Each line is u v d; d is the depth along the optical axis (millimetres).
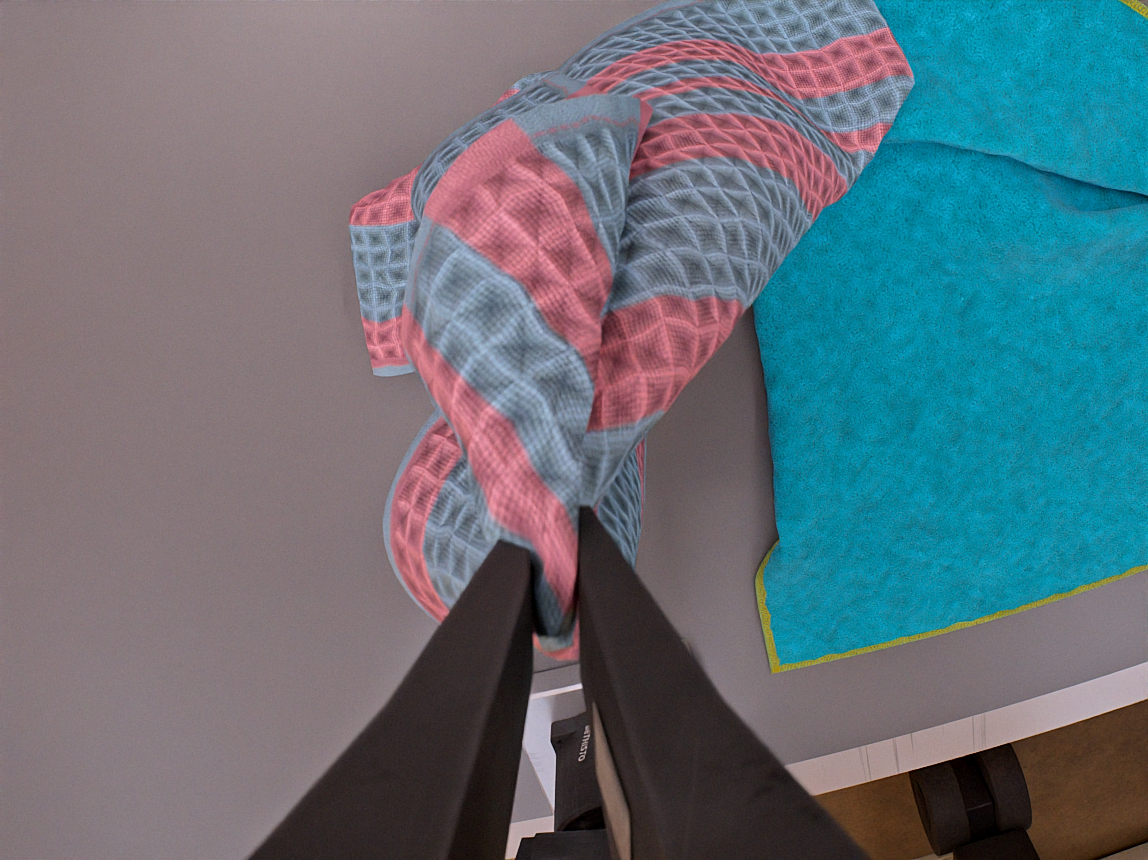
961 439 362
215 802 448
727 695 418
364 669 408
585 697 107
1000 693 424
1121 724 1630
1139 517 380
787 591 386
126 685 413
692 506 374
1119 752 1665
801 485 359
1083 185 317
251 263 328
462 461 168
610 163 144
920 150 312
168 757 434
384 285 315
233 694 415
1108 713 1615
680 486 370
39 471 363
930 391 352
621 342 135
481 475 107
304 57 297
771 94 233
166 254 325
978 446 363
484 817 81
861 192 319
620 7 293
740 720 79
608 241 135
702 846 66
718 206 170
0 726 428
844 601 394
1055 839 1771
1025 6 290
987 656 413
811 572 380
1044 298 336
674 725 78
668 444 362
